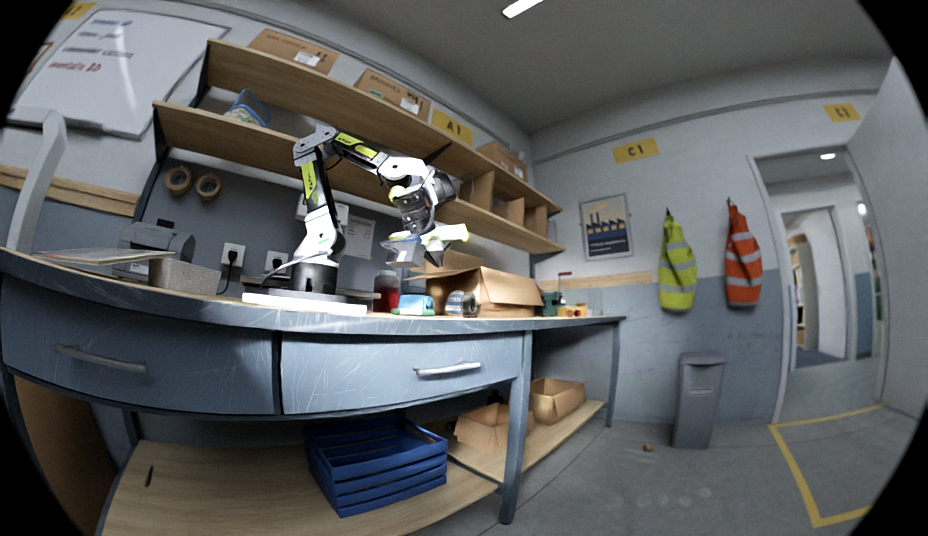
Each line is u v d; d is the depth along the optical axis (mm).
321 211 471
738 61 994
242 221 825
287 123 990
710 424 866
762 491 299
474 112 2071
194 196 673
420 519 491
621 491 723
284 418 322
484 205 1478
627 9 1006
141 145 472
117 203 415
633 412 1521
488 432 974
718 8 626
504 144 2295
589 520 578
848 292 910
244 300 325
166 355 201
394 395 459
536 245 1980
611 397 1535
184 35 449
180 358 216
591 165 2170
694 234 1480
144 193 495
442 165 1553
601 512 612
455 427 1122
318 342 380
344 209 1001
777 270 985
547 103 2246
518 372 745
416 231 531
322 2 1027
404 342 497
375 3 1138
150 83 413
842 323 964
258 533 255
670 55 1291
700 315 1365
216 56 503
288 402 321
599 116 2147
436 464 695
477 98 2145
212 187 727
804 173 1352
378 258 1269
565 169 2364
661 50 1277
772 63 769
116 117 326
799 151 804
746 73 1016
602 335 1864
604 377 1765
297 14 928
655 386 1470
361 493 500
